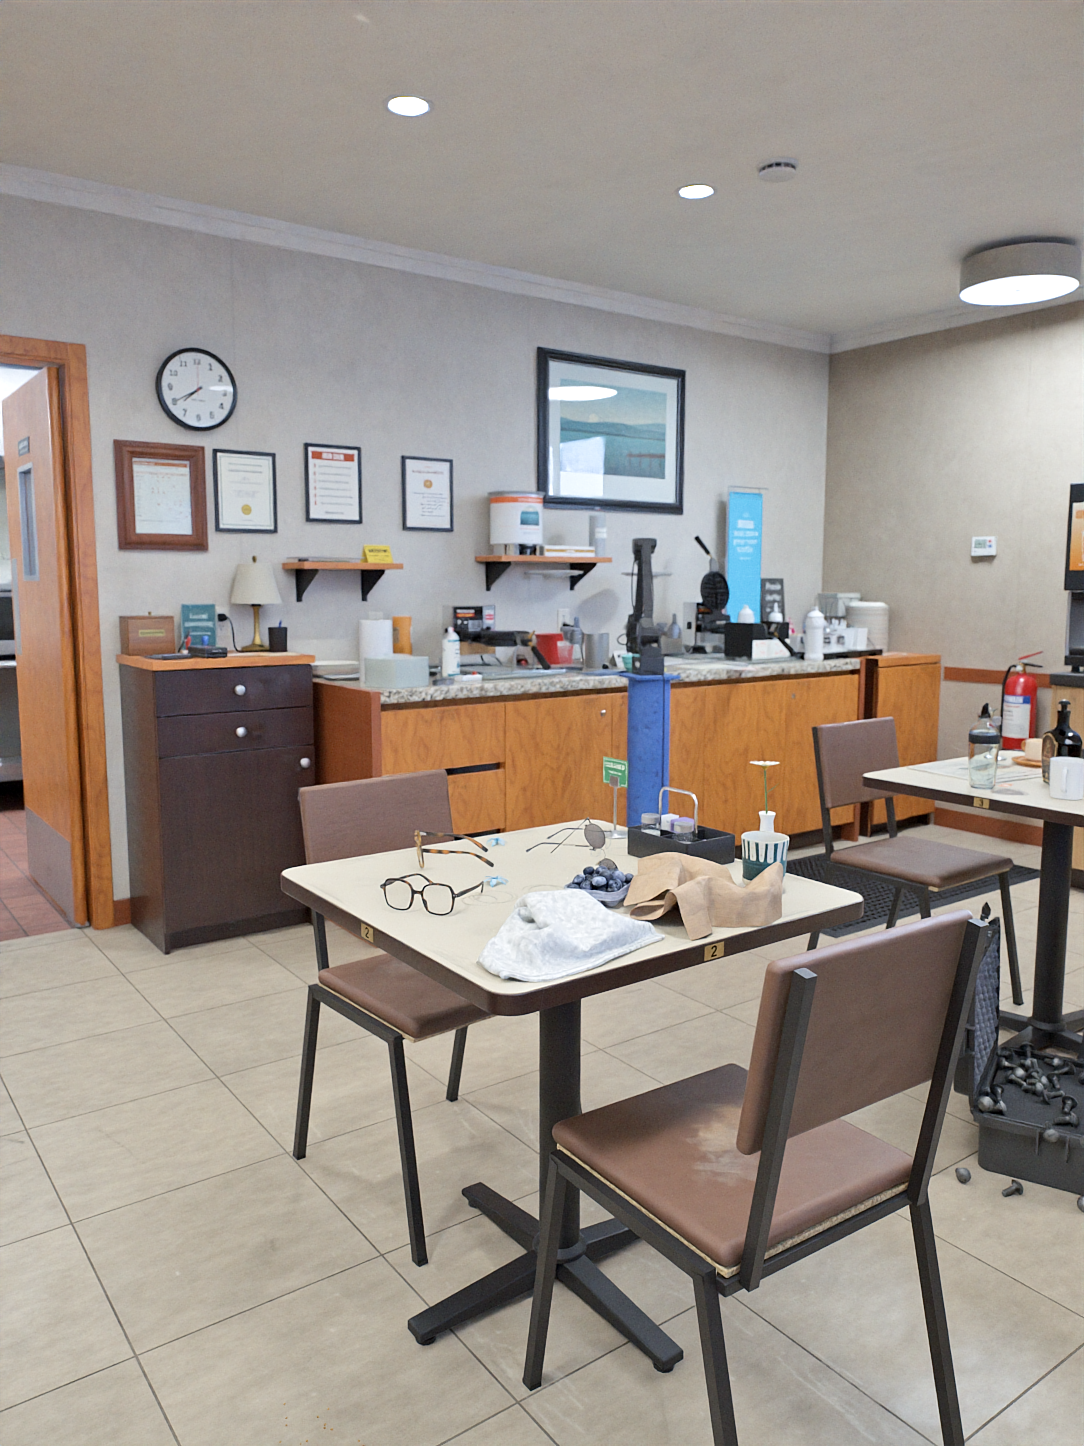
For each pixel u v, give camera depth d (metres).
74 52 2.771
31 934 3.901
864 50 2.759
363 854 2.359
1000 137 3.296
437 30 2.660
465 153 3.421
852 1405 1.667
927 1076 1.478
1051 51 2.763
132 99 3.040
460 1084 2.735
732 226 4.119
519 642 4.199
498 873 1.954
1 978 3.467
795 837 5.152
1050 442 5.026
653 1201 1.440
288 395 4.187
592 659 4.649
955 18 2.602
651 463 5.305
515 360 4.790
